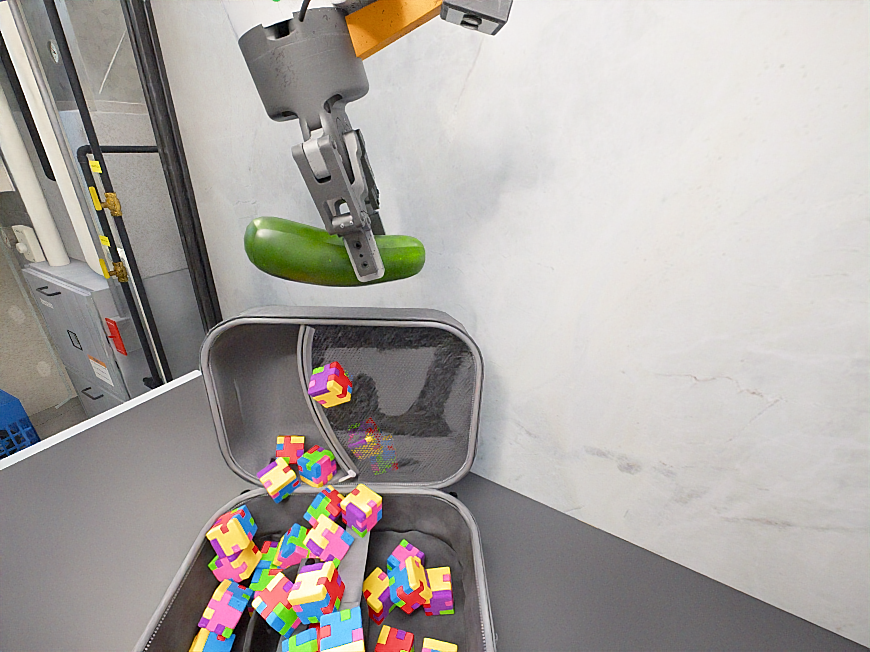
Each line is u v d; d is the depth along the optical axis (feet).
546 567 1.576
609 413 1.516
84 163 3.536
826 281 1.056
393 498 1.534
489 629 1.094
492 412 1.807
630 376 1.421
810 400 1.173
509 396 1.725
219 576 1.347
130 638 1.316
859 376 1.095
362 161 1.010
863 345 1.066
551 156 1.284
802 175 1.004
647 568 1.584
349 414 1.443
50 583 1.468
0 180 4.775
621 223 1.253
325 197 0.811
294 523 1.561
